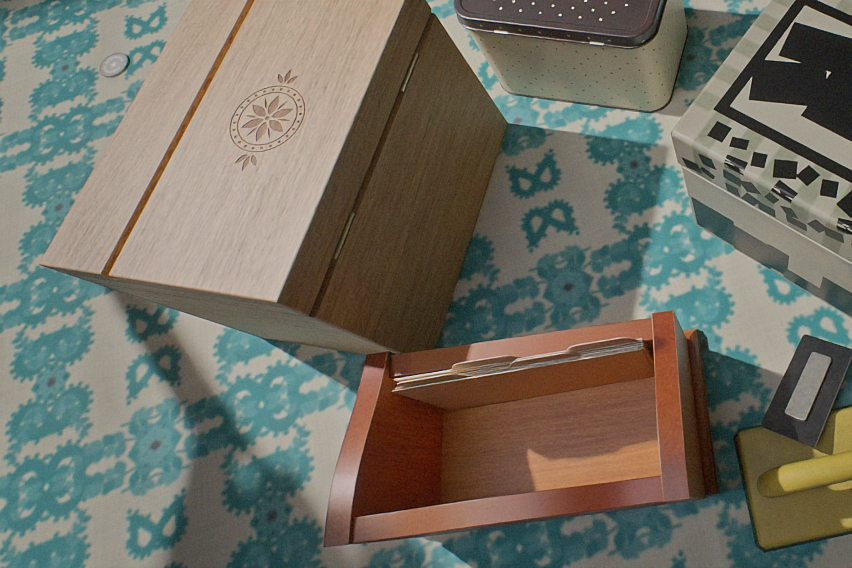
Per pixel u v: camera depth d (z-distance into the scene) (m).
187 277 0.306
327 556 0.394
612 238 0.460
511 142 0.498
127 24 0.583
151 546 0.406
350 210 0.339
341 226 0.333
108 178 0.332
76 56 0.573
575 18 0.427
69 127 0.543
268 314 0.337
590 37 0.425
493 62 0.479
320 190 0.318
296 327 0.367
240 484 0.416
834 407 0.402
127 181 0.330
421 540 0.393
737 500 0.386
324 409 0.430
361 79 0.342
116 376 0.452
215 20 0.368
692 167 0.363
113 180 0.331
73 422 0.442
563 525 0.390
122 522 0.413
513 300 0.448
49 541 0.413
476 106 0.453
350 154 0.333
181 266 0.308
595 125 0.498
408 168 0.383
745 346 0.422
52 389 0.453
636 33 0.417
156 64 0.359
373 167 0.353
